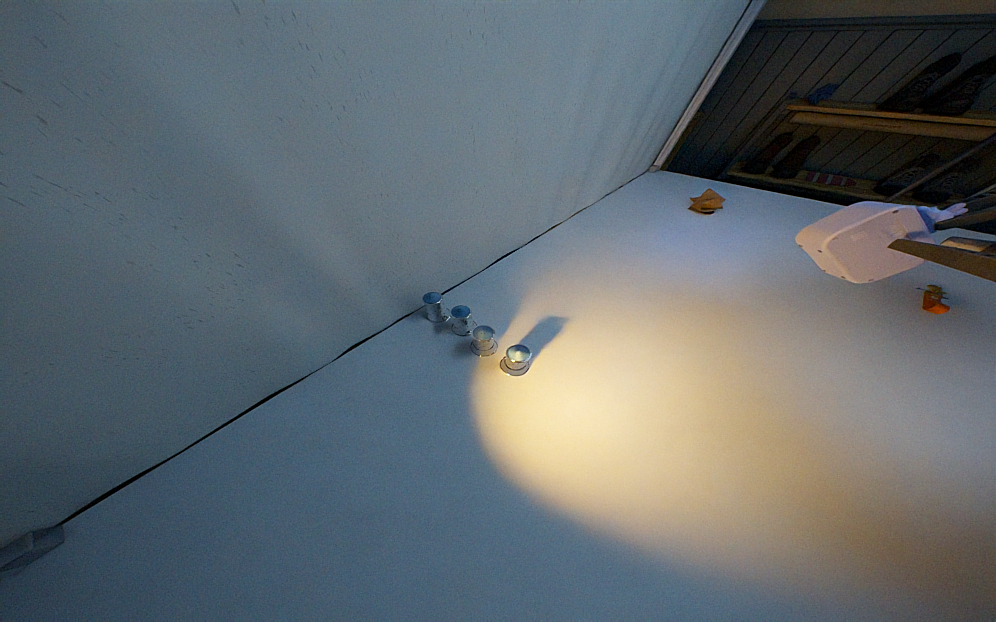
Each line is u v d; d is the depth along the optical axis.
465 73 0.275
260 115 0.191
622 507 0.303
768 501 0.306
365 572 0.267
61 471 0.259
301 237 0.268
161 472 0.329
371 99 0.233
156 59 0.146
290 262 0.280
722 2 0.561
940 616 0.245
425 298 0.445
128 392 0.255
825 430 0.361
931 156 1.226
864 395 0.395
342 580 0.263
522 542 0.282
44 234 0.159
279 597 0.255
